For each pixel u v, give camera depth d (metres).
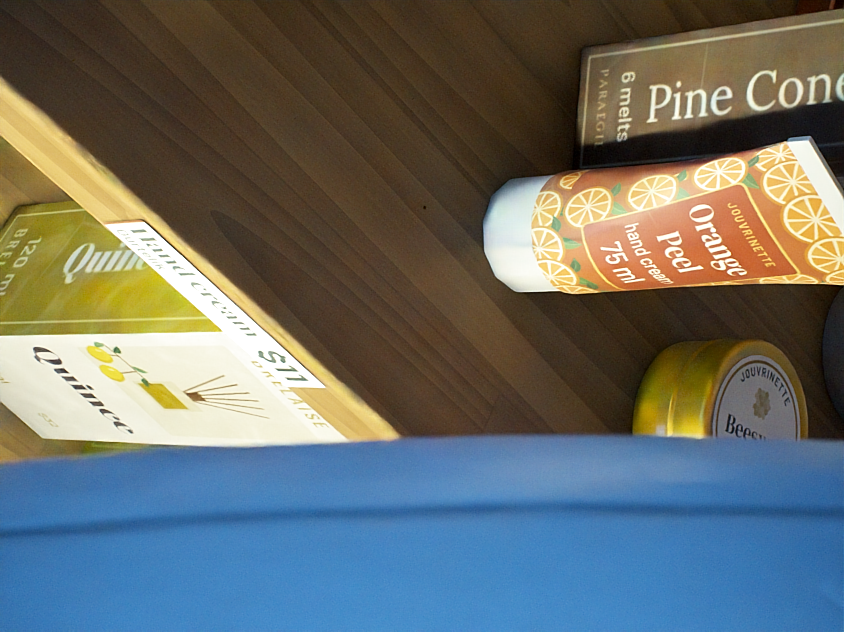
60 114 0.488
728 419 0.636
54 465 0.059
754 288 0.699
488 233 0.596
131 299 0.738
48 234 0.818
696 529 0.052
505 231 0.591
